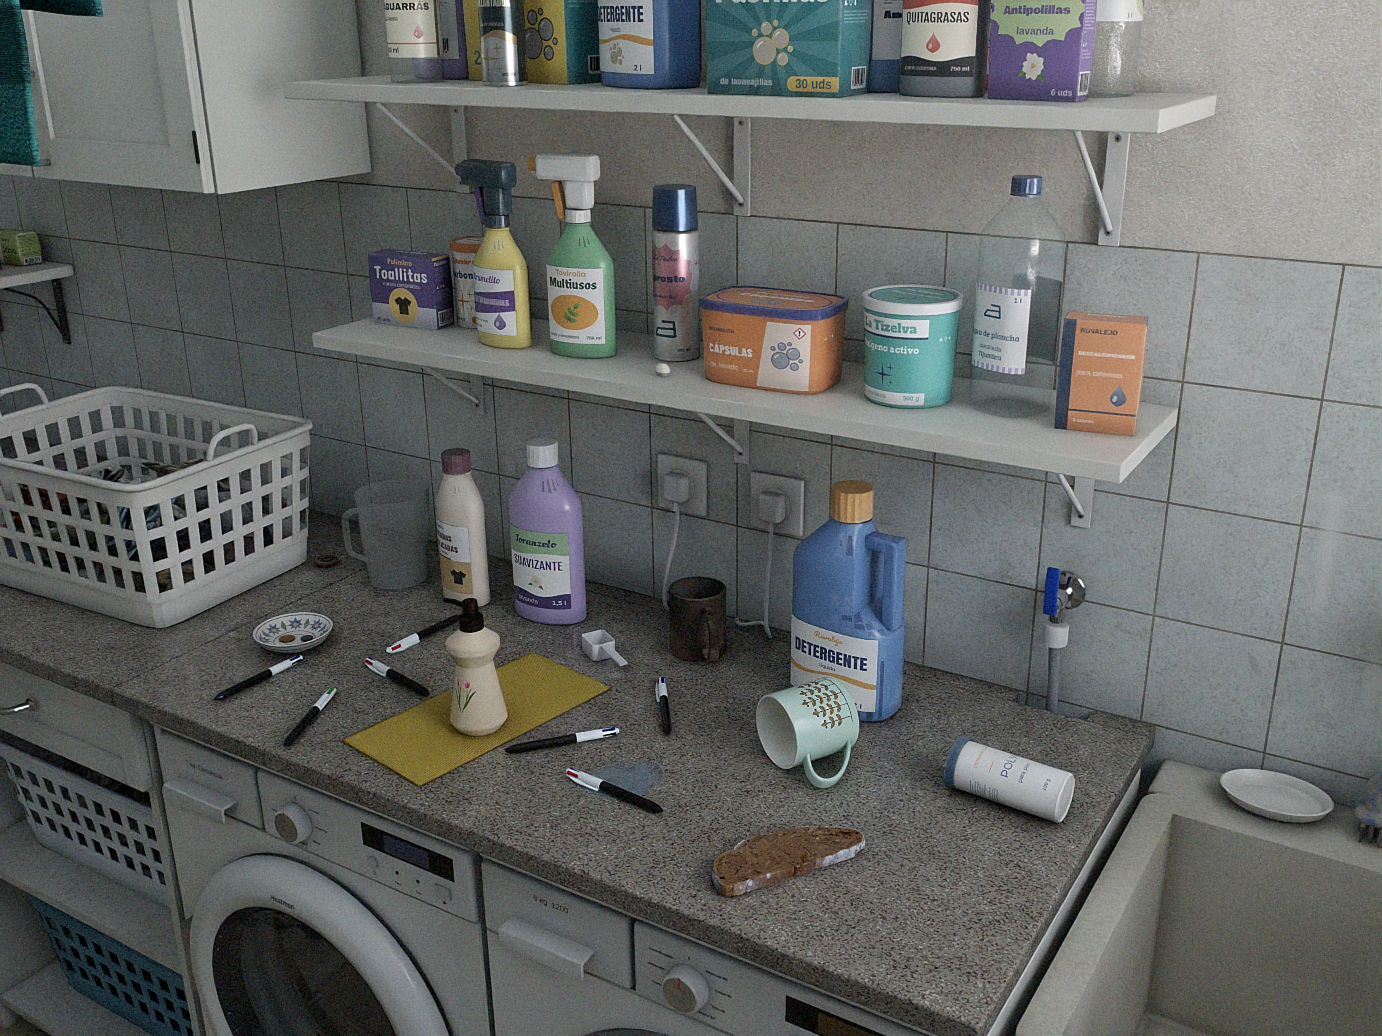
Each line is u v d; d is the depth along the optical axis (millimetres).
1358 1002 1537
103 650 1924
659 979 1467
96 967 2348
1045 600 1649
